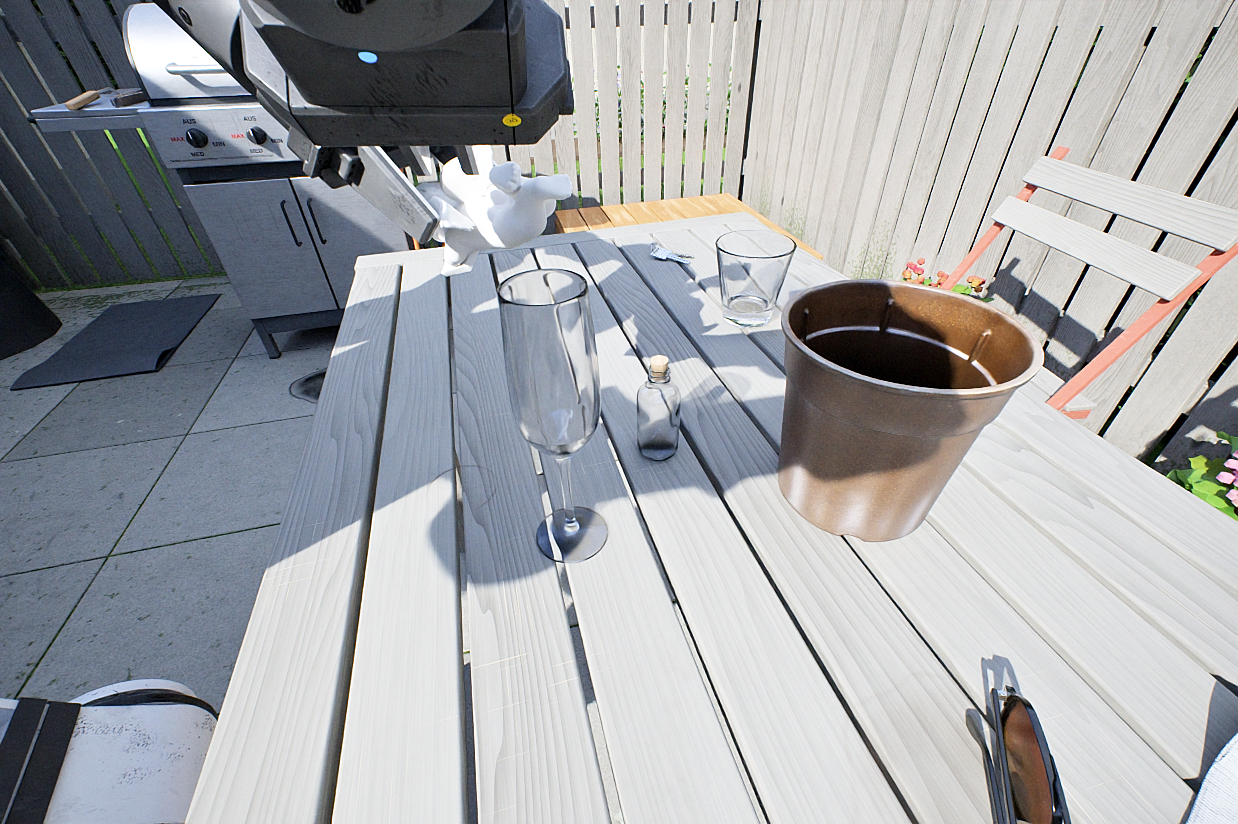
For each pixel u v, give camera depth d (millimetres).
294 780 306
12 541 1431
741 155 3032
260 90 208
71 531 1452
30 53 2161
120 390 1992
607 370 636
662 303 792
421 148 269
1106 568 402
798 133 2512
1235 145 1100
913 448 353
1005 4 1494
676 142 2908
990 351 397
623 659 354
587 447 526
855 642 360
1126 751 307
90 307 2565
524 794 296
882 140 2005
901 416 334
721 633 367
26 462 1682
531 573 410
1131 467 484
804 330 437
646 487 480
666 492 474
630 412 569
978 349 404
